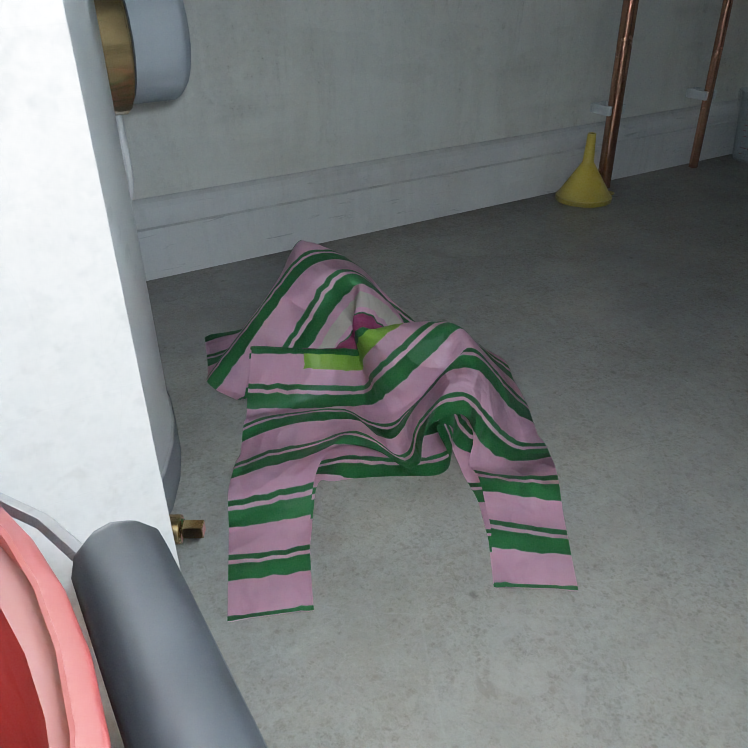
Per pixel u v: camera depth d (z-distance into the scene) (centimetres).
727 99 130.0
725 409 62.2
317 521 50.8
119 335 26.0
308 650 41.6
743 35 124.8
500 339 73.6
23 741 15.9
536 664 40.6
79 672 11.0
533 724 37.5
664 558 47.4
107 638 13.5
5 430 25.4
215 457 57.3
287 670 40.5
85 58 37.6
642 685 39.4
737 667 40.3
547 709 38.2
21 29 20.5
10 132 21.5
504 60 101.8
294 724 37.7
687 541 48.7
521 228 101.7
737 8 121.2
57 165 22.6
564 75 108.5
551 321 76.9
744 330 74.6
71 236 23.7
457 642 41.9
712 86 120.3
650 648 41.4
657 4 111.8
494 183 108.7
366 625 43.1
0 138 21.4
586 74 110.6
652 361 69.4
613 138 113.3
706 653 41.1
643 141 121.4
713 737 36.8
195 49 80.2
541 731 37.2
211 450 58.1
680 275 86.9
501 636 42.3
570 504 52.0
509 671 40.2
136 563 14.6
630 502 52.1
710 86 120.3
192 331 75.9
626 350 71.3
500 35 99.7
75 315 24.9
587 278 86.5
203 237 88.7
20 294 23.7
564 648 41.5
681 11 115.0
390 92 94.8
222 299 82.6
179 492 53.7
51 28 20.9
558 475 54.9
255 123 87.3
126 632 13.3
